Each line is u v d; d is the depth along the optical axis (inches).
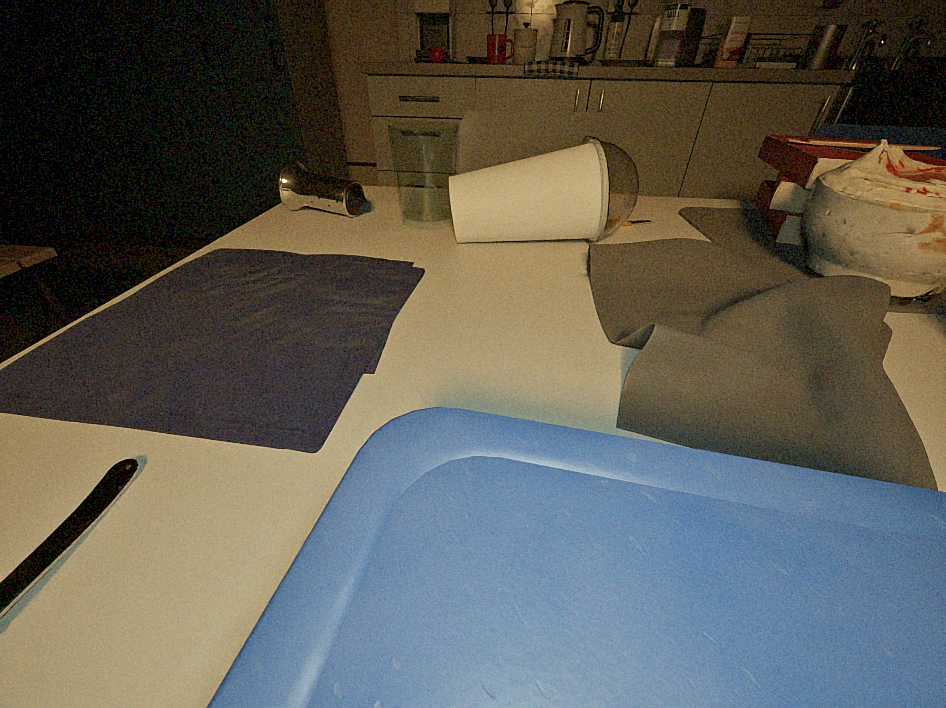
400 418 4.03
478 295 12.00
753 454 7.07
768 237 16.26
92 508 5.94
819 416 7.69
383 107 66.09
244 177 79.23
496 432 3.90
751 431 7.53
